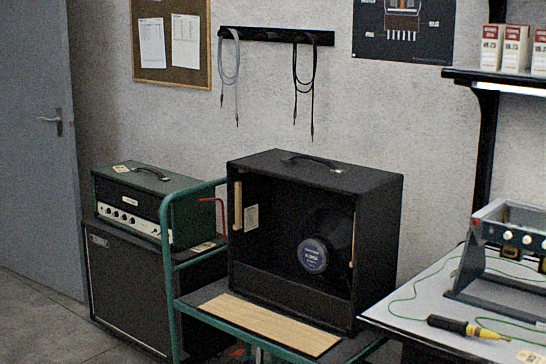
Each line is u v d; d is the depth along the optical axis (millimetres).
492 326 1590
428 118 2255
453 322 1555
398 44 2266
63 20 2961
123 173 2786
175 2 2967
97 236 2885
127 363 2838
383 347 2614
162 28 3064
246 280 2214
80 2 3493
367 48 2355
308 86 2578
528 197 2069
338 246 2091
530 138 2022
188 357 2490
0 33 3259
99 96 3559
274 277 2119
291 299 2089
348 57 2421
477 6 2041
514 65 1675
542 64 1630
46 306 3350
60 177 3232
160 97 3206
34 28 3078
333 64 2474
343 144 2527
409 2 2199
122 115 3452
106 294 2949
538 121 1992
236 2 2732
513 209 1766
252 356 2649
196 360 2682
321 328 2026
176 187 2588
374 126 2413
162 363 2844
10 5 3153
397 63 2288
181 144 3177
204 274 2619
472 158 2175
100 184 2847
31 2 3046
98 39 3452
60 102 3088
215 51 2880
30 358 2852
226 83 2785
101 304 3002
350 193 1822
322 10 2451
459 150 2202
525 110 2013
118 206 2772
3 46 3268
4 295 3460
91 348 2954
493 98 2017
